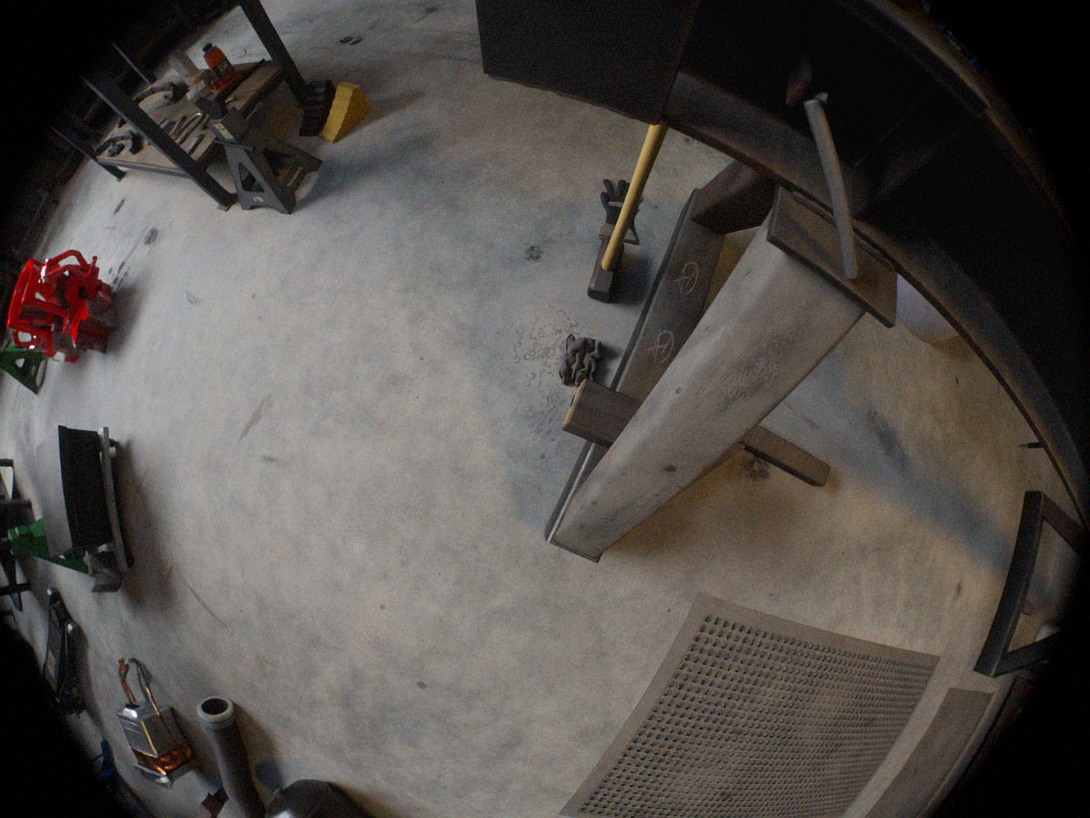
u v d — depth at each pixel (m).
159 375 0.934
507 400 0.929
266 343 0.946
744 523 0.894
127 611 0.820
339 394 0.928
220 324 0.954
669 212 1.000
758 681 0.826
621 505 0.573
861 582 0.867
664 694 0.834
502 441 0.917
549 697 0.836
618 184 1.003
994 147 0.099
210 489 0.891
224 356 0.941
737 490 0.905
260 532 0.880
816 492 0.904
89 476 0.732
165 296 0.970
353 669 0.837
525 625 0.862
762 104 0.219
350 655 0.843
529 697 0.836
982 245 0.173
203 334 0.950
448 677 0.841
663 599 0.871
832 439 0.922
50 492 0.596
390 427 0.919
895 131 0.158
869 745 0.766
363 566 0.876
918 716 0.774
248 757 0.768
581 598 0.872
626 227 0.720
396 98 1.064
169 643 0.816
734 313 0.304
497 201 0.998
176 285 0.975
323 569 0.872
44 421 0.904
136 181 1.062
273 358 0.940
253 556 0.871
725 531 0.892
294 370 0.936
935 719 0.756
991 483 0.901
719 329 0.329
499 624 0.862
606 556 0.885
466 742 0.813
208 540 0.872
